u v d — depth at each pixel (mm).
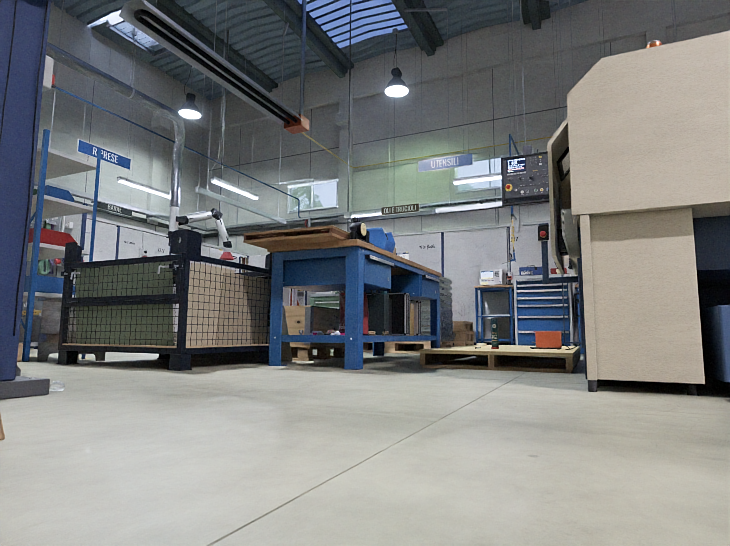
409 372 3008
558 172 3169
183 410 1478
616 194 2085
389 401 1711
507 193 4493
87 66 6864
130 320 3304
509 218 10373
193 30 10915
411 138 11585
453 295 7661
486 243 7529
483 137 10823
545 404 1669
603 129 2137
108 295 3404
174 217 8544
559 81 10247
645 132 2064
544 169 4374
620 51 9796
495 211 10518
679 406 1647
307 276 3560
